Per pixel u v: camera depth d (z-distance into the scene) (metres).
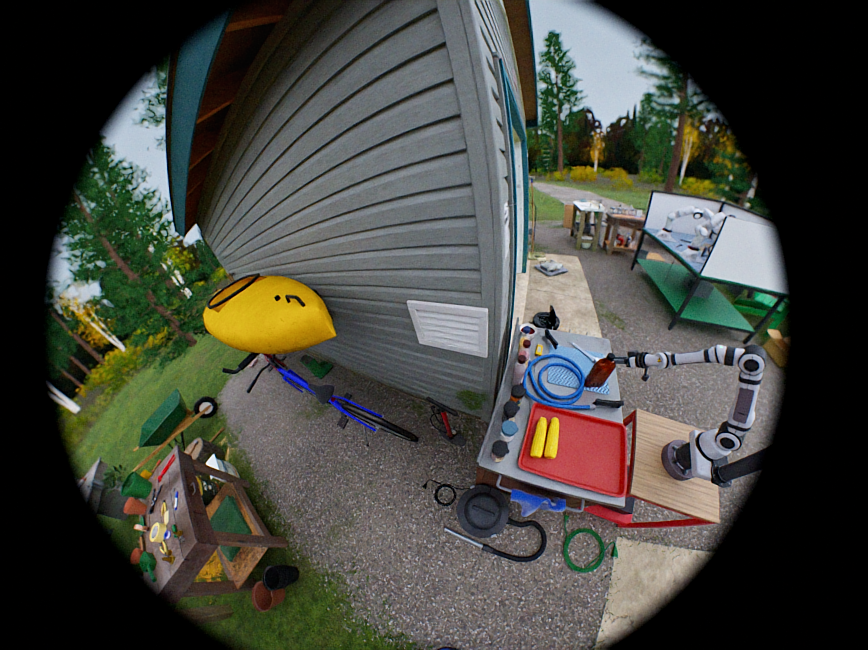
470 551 0.896
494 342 0.905
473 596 0.679
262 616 0.574
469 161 0.465
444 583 0.771
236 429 2.045
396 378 1.792
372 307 1.206
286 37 0.304
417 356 1.343
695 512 0.270
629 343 1.673
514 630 0.472
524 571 0.720
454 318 0.908
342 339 1.825
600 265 2.934
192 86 0.289
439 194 0.589
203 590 0.442
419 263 0.820
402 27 0.254
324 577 0.847
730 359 0.243
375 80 0.388
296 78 0.419
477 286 0.761
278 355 3.134
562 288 2.697
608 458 0.506
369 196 0.698
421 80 0.351
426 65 0.317
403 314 1.107
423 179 0.568
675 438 0.484
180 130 0.462
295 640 0.482
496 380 1.098
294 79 0.423
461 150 0.464
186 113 0.387
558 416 0.694
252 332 0.750
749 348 0.198
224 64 0.365
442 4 0.184
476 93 0.330
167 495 0.664
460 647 0.456
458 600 0.676
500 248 0.606
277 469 1.575
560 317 2.269
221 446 1.858
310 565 0.912
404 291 0.984
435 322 0.989
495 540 0.913
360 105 0.453
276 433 1.916
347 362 2.195
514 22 0.795
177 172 0.747
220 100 0.482
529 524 0.887
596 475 0.484
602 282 2.566
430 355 1.257
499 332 0.850
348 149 0.584
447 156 0.495
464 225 0.621
